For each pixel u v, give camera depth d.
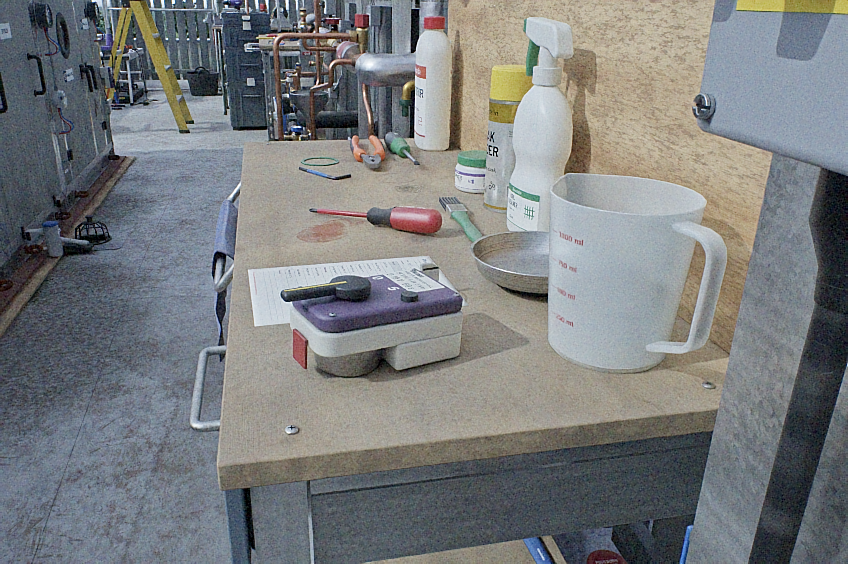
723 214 0.602
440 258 0.819
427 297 0.567
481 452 0.495
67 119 3.681
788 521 0.269
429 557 1.051
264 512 0.485
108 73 4.438
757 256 0.329
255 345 0.607
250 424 0.496
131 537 1.491
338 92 3.142
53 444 1.790
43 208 3.197
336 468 0.473
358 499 0.536
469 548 1.069
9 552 1.444
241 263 0.791
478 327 0.649
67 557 1.434
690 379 0.567
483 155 1.098
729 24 0.208
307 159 1.294
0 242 2.666
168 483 1.657
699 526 0.390
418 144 1.406
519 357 0.596
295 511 0.491
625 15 0.741
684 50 0.642
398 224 0.896
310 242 0.863
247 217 0.955
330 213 0.955
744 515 0.351
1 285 2.669
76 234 3.191
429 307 0.559
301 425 0.496
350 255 0.823
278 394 0.533
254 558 1.442
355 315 0.526
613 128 0.783
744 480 0.349
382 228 0.921
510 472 0.558
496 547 1.073
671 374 0.574
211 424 0.627
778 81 0.190
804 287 0.301
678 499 0.612
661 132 0.689
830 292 0.234
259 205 1.010
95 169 4.362
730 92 0.209
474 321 0.661
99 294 2.682
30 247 2.939
